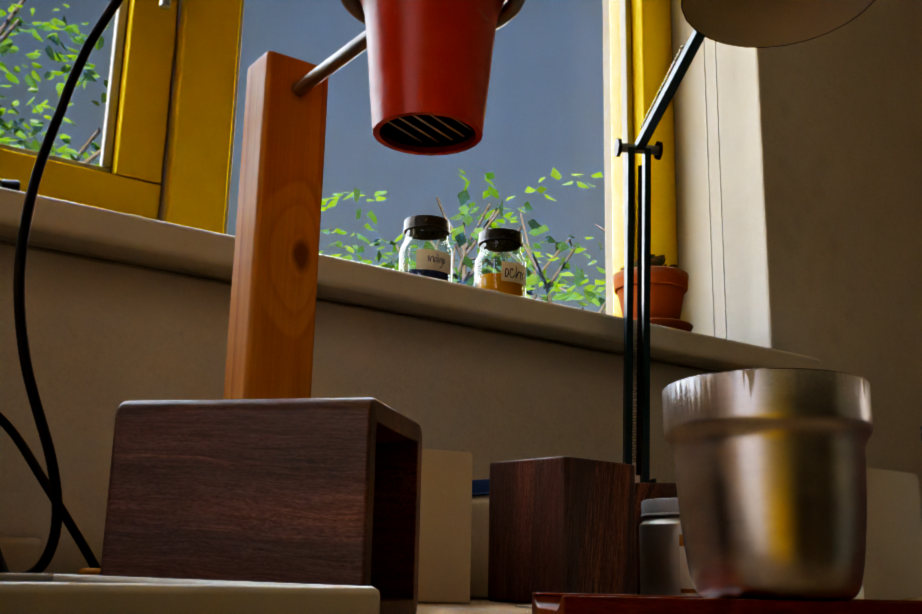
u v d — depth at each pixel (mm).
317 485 379
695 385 460
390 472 449
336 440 382
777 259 1384
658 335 1163
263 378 567
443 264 1083
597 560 751
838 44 1561
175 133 1089
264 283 578
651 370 1212
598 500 762
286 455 384
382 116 474
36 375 820
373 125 483
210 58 1126
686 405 462
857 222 1506
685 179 1513
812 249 1433
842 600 442
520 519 768
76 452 827
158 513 389
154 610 216
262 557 377
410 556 439
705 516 451
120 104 1079
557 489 746
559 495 744
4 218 784
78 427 831
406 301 984
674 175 1526
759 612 428
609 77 1683
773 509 434
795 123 1462
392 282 973
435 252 1081
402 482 447
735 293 1406
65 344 837
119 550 388
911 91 1658
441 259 1083
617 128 1554
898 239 1560
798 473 436
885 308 1508
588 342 1139
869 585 765
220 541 382
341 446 381
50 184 1016
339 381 974
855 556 440
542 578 742
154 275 889
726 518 442
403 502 445
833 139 1509
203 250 870
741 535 437
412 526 441
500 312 1040
